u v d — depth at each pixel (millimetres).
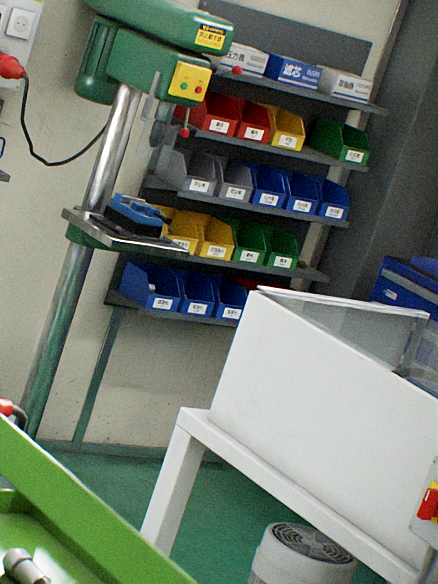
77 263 5344
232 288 6055
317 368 3428
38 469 1293
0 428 1341
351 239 6248
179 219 5837
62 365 5886
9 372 5775
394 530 3213
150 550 1174
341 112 6135
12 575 1800
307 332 3463
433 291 5835
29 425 5471
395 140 6124
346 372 3361
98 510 1227
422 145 6314
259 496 6213
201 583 5238
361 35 6070
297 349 3482
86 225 5105
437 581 3115
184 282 6004
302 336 3474
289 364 3496
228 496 6106
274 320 3547
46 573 1847
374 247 6372
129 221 5101
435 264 6099
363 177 6234
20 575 1784
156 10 5026
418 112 6243
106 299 5871
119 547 1202
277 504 6188
